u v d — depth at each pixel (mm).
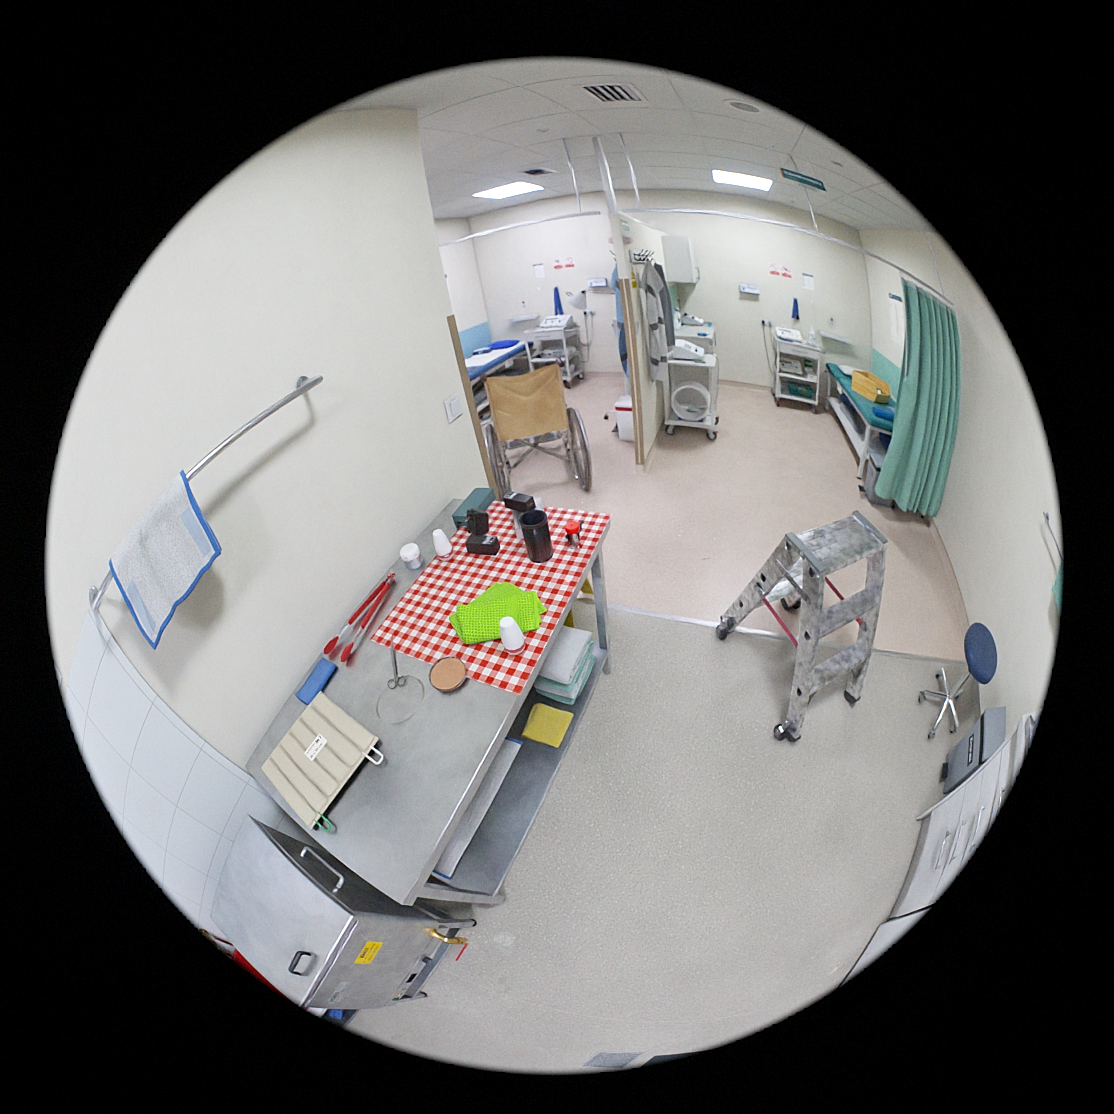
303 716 823
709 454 3161
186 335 414
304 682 934
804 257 2713
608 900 1053
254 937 264
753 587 1488
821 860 921
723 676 1700
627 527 2588
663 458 3189
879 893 589
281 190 370
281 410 778
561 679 1404
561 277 4203
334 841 597
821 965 396
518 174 2130
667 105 544
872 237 1590
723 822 1205
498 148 1357
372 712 851
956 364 1082
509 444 3486
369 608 1119
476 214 3726
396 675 921
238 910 327
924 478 1806
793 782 1240
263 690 833
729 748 1438
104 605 335
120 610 393
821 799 1135
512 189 2677
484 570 1165
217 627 695
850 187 687
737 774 1343
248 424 610
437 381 1302
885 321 2360
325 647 989
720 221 2886
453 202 2752
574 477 3138
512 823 1182
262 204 353
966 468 1389
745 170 1465
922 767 984
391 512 1240
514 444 3471
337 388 926
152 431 426
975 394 995
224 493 677
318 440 916
